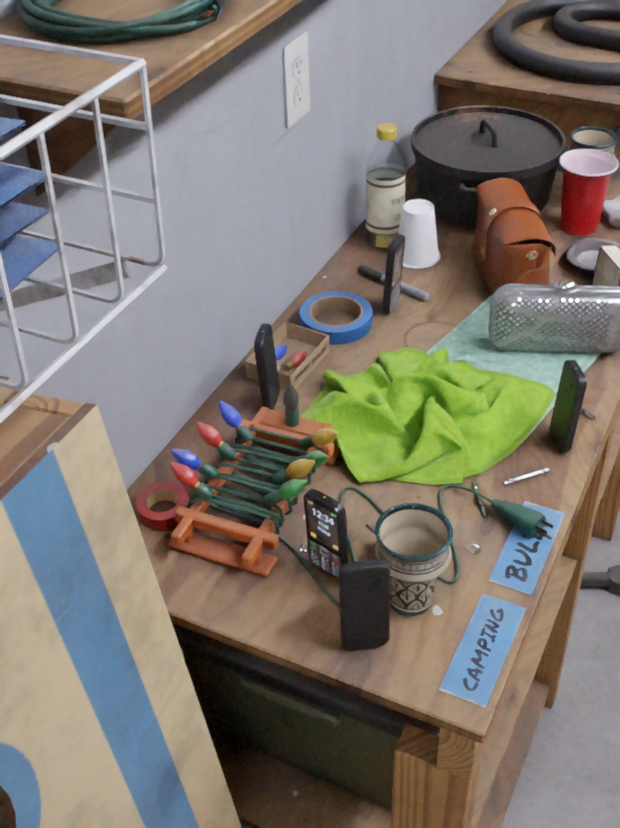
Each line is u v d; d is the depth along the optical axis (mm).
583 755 1932
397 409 1362
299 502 1257
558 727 1979
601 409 1378
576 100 1831
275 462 1314
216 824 1157
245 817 1393
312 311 1549
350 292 1613
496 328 1444
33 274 1004
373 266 1670
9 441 818
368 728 1255
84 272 720
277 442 1306
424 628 1105
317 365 1470
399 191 1651
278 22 1321
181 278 1269
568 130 1904
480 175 1654
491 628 1101
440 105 1988
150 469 1310
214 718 1514
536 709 1924
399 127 1831
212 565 1182
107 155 1063
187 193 1228
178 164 1192
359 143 1680
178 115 1165
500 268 1531
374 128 1723
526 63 1903
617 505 2270
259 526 1228
